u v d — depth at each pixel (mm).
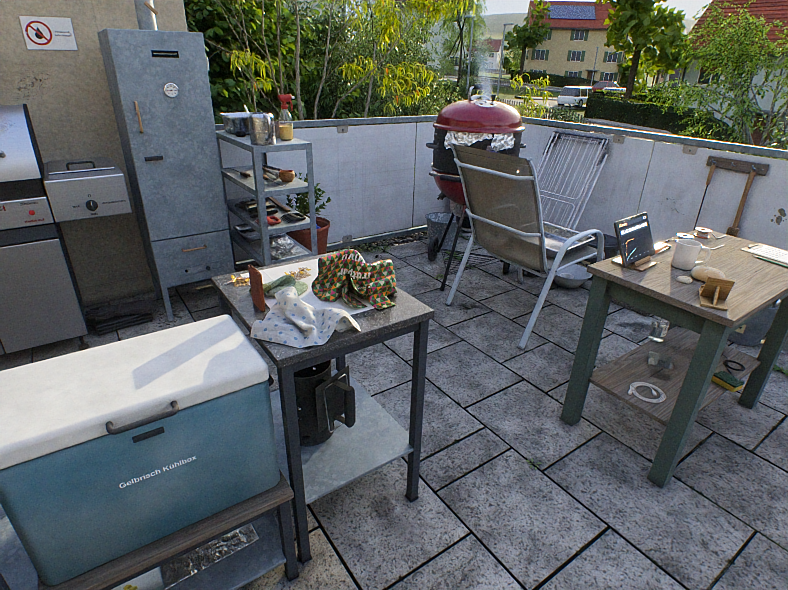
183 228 2522
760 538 1497
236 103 6950
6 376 986
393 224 3997
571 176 3683
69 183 2049
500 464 1775
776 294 1510
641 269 1655
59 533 918
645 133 3130
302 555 1382
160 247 2491
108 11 2383
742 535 1508
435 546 1461
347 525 1522
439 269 3501
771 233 2675
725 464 1791
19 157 1933
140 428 936
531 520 1553
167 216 2452
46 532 901
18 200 1966
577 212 3717
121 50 2070
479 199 2580
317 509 1575
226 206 2616
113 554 1008
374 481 1688
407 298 1351
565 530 1521
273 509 1206
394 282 1396
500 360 2419
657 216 3201
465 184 2609
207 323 1214
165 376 1003
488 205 2544
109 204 2170
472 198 2629
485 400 2124
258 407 1083
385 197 3843
